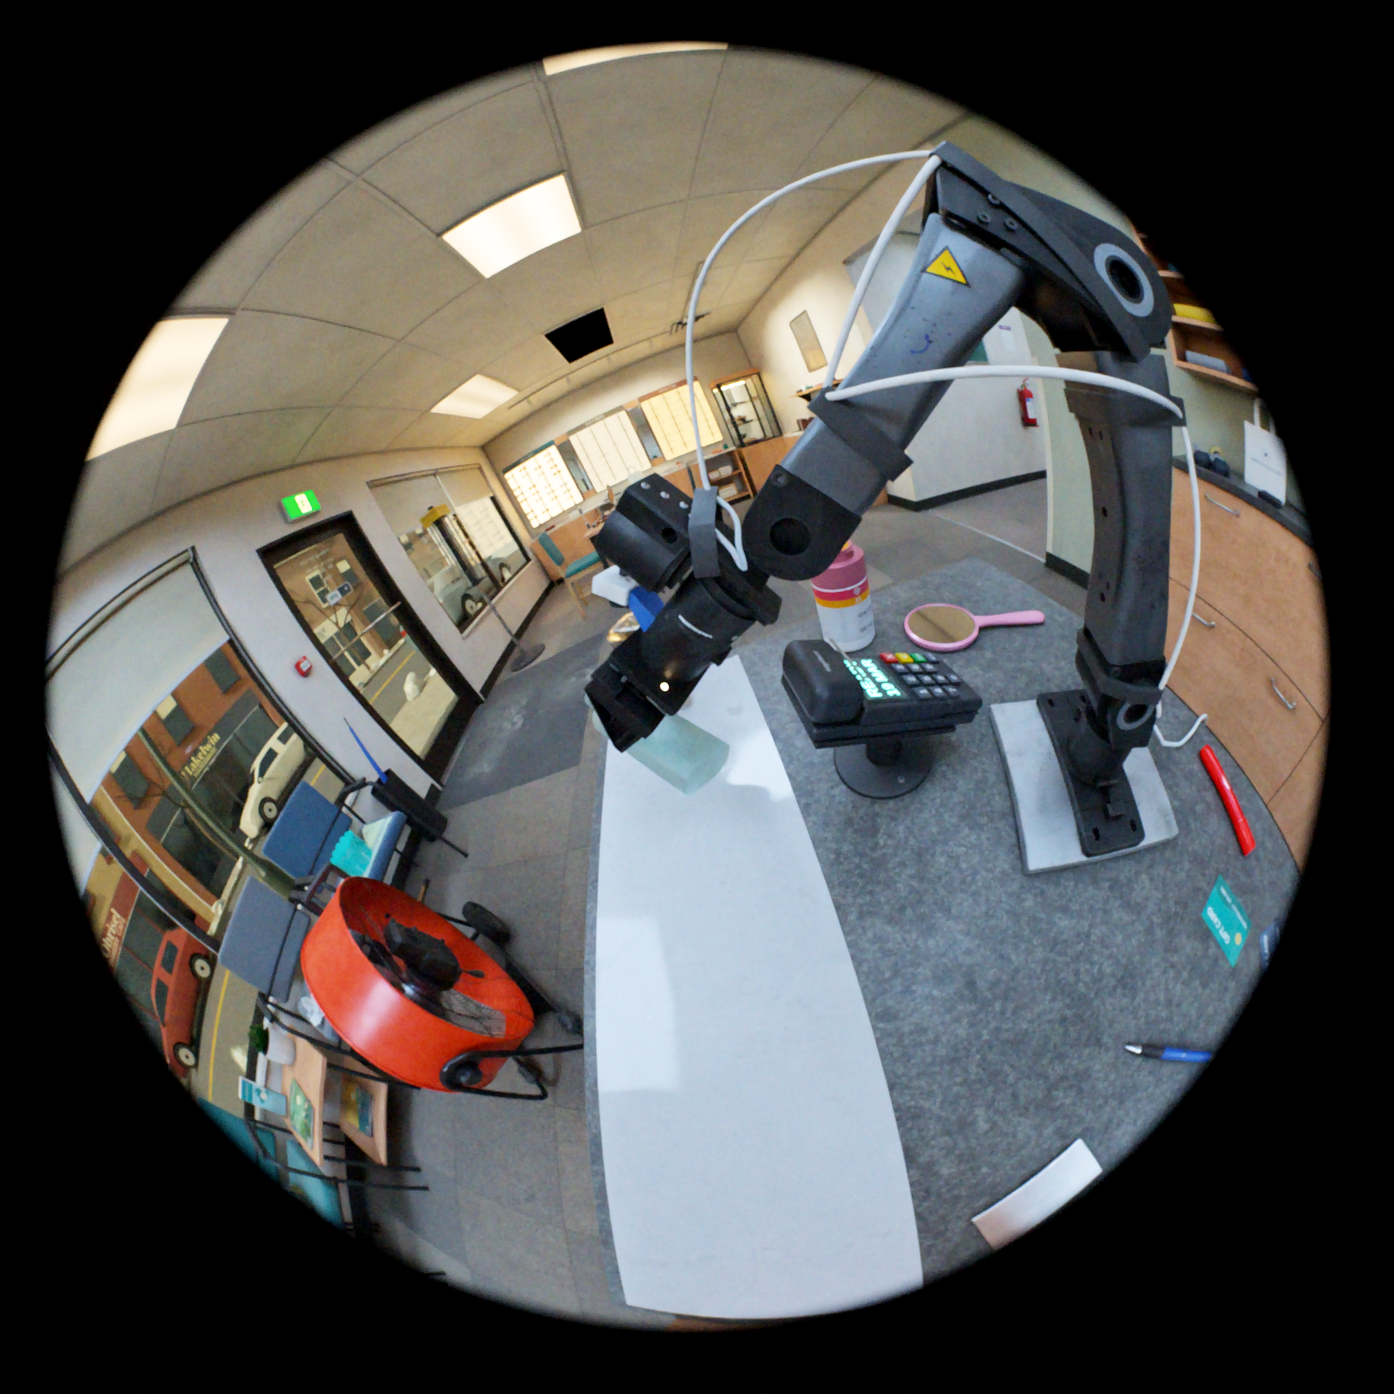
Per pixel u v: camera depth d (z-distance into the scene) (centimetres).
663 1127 14.3
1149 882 10.0
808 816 33.8
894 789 31.1
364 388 114.6
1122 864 13.1
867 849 28.5
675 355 380.8
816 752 39.2
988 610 42.8
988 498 228.1
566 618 373.6
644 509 21.9
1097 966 9.4
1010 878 19.7
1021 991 12.6
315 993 29.8
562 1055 69.0
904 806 29.8
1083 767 18.7
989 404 187.0
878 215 65.9
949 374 7.5
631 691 30.6
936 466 228.0
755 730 45.6
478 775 207.1
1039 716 26.6
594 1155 12.2
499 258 77.4
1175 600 42.2
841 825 31.5
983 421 198.1
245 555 90.2
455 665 272.9
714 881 32.2
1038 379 75.7
